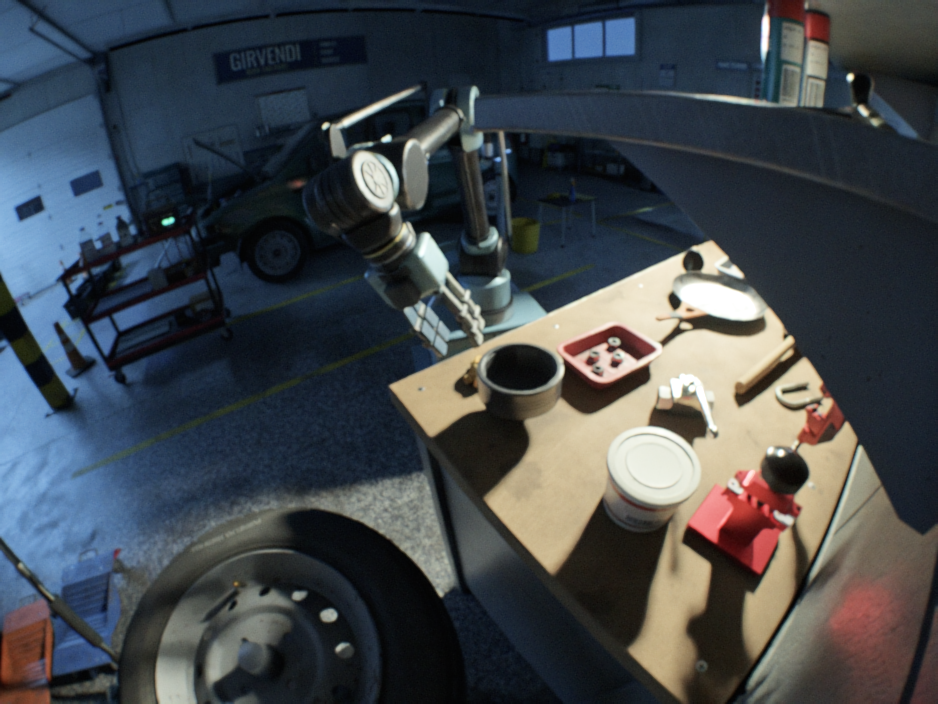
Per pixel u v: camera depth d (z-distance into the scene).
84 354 2.417
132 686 0.273
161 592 0.405
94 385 2.033
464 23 7.024
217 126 5.446
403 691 0.335
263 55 5.251
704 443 0.454
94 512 1.194
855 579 0.179
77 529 1.099
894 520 0.175
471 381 0.592
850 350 0.148
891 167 0.066
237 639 0.390
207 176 5.730
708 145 0.115
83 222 4.577
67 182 4.120
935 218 0.059
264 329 2.538
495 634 0.938
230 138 5.672
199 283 3.479
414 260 0.428
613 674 0.386
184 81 4.708
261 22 4.942
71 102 3.595
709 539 0.331
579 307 0.779
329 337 2.392
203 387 1.996
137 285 2.125
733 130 0.105
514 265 3.189
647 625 0.277
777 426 0.457
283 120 6.074
